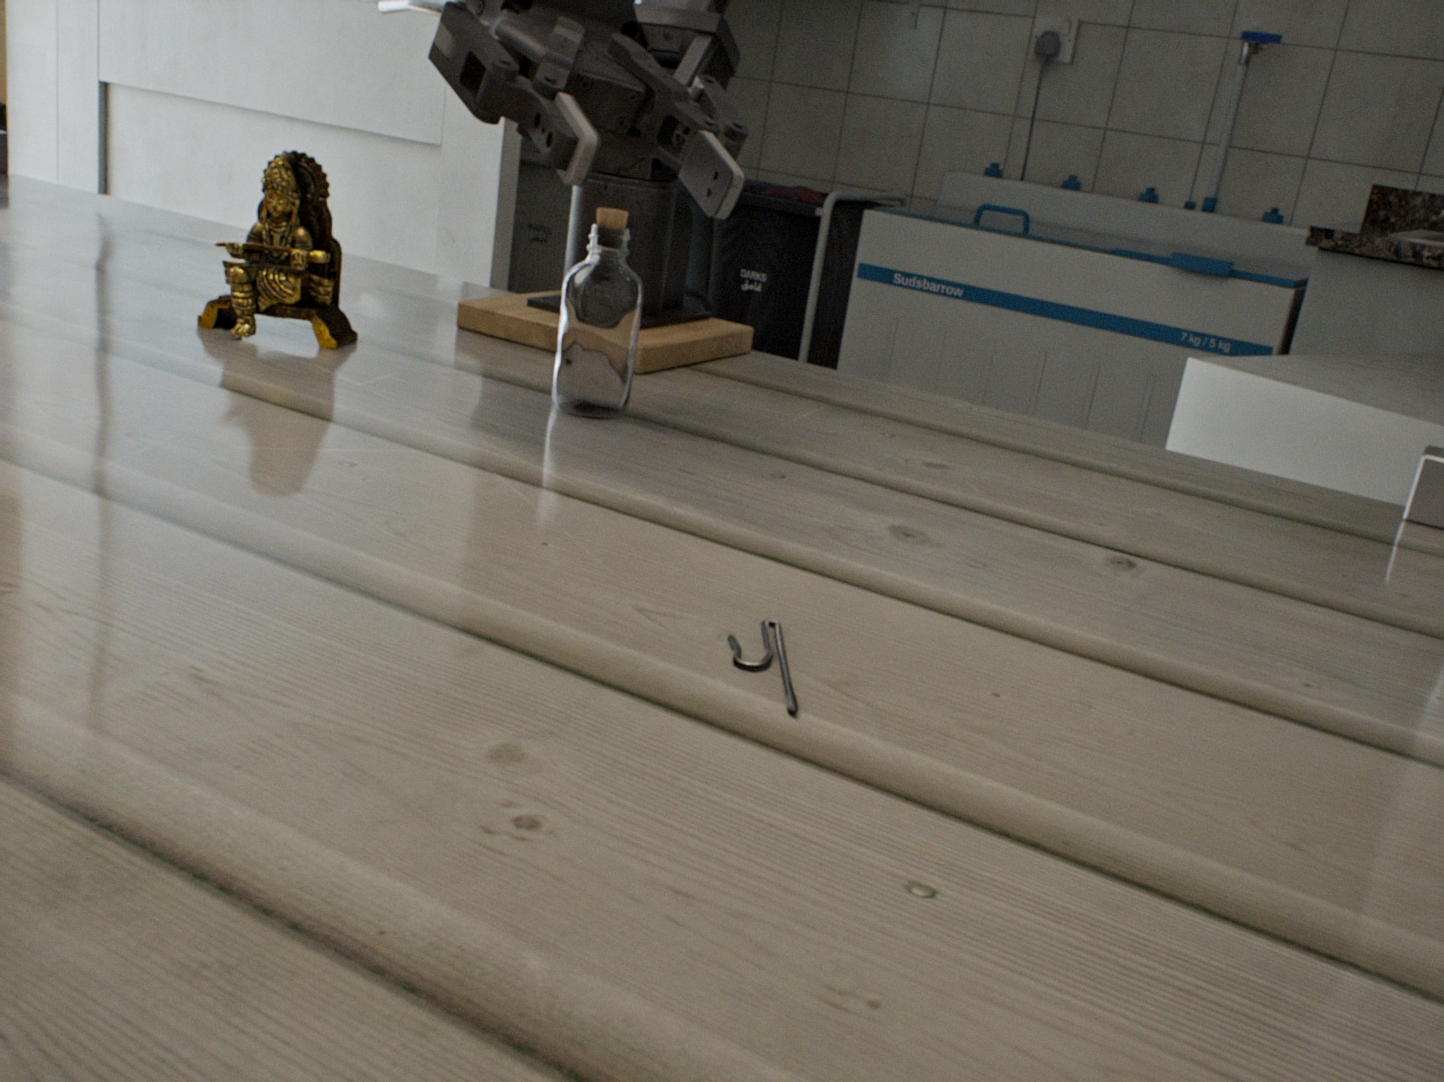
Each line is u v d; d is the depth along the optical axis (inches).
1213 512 27.20
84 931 10.39
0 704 13.46
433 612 17.09
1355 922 13.07
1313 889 13.55
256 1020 9.73
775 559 20.82
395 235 78.77
